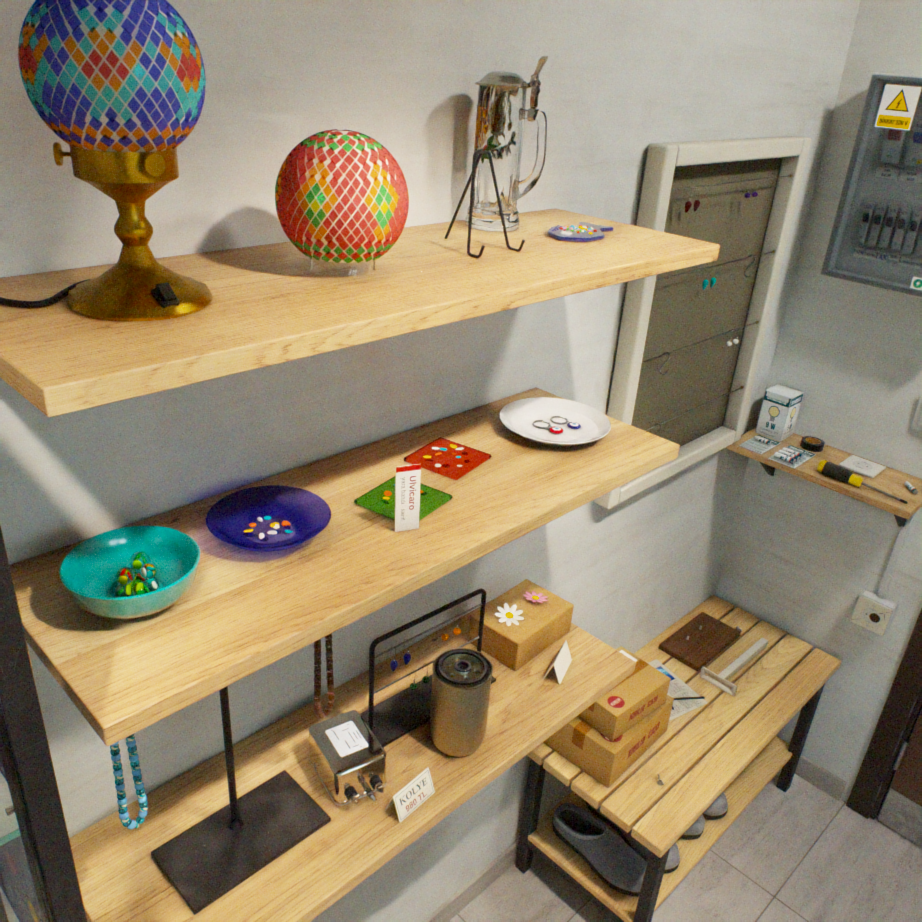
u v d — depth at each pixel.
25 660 0.495
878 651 2.134
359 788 1.134
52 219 0.784
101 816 1.091
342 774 1.105
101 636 0.779
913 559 2.005
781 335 2.085
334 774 1.108
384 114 1.007
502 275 0.889
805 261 1.991
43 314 0.678
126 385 0.584
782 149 1.653
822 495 2.125
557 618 1.443
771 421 2.078
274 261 0.882
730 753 1.864
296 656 1.248
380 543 0.953
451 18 1.026
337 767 1.112
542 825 2.027
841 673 2.227
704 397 1.904
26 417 0.834
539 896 2.012
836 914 2.019
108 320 0.675
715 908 2.013
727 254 1.735
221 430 1.005
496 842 1.992
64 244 0.800
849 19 1.753
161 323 0.677
